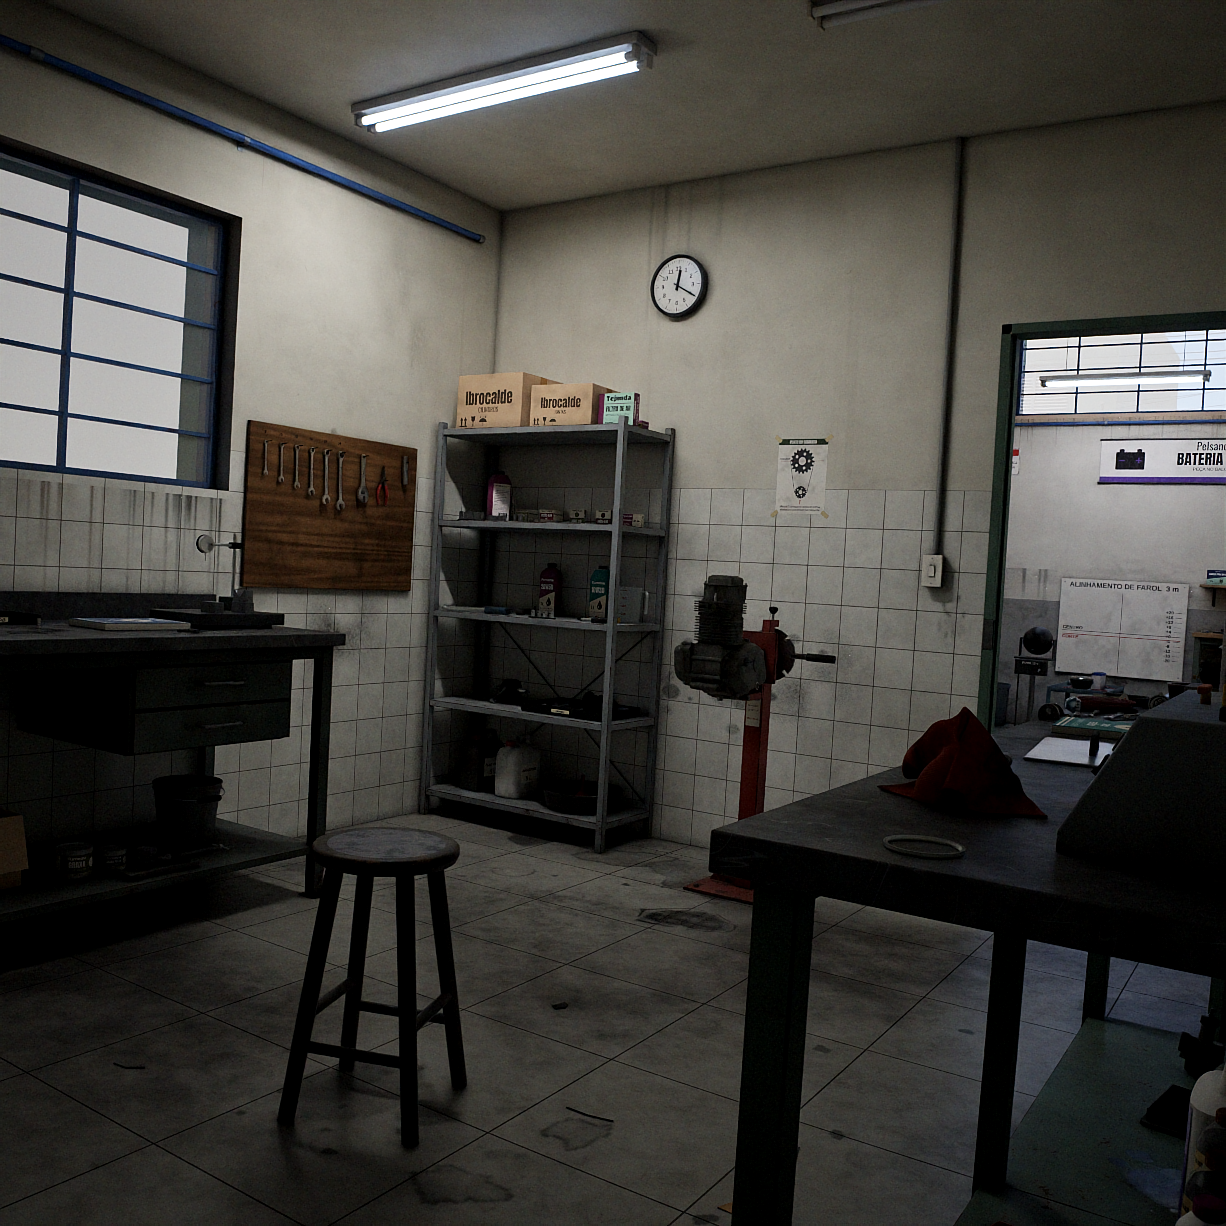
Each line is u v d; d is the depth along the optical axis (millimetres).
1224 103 3625
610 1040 2711
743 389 4607
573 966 3211
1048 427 9668
